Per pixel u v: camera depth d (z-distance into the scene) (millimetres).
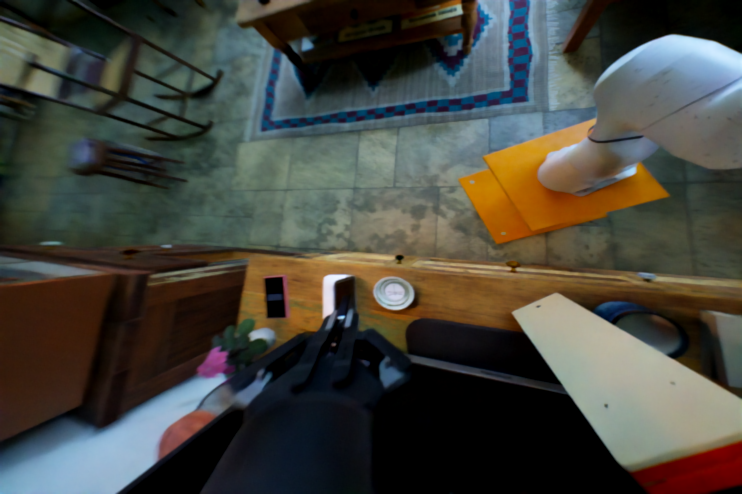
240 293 685
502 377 361
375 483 90
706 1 876
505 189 633
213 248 1122
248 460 83
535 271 557
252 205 1364
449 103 1105
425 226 1047
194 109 1670
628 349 225
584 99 943
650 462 142
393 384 145
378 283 492
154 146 1738
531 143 633
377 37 1105
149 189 1671
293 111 1385
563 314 339
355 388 135
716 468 134
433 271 489
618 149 372
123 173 1560
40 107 2426
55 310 377
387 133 1181
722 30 848
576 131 606
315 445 87
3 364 334
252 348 484
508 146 999
